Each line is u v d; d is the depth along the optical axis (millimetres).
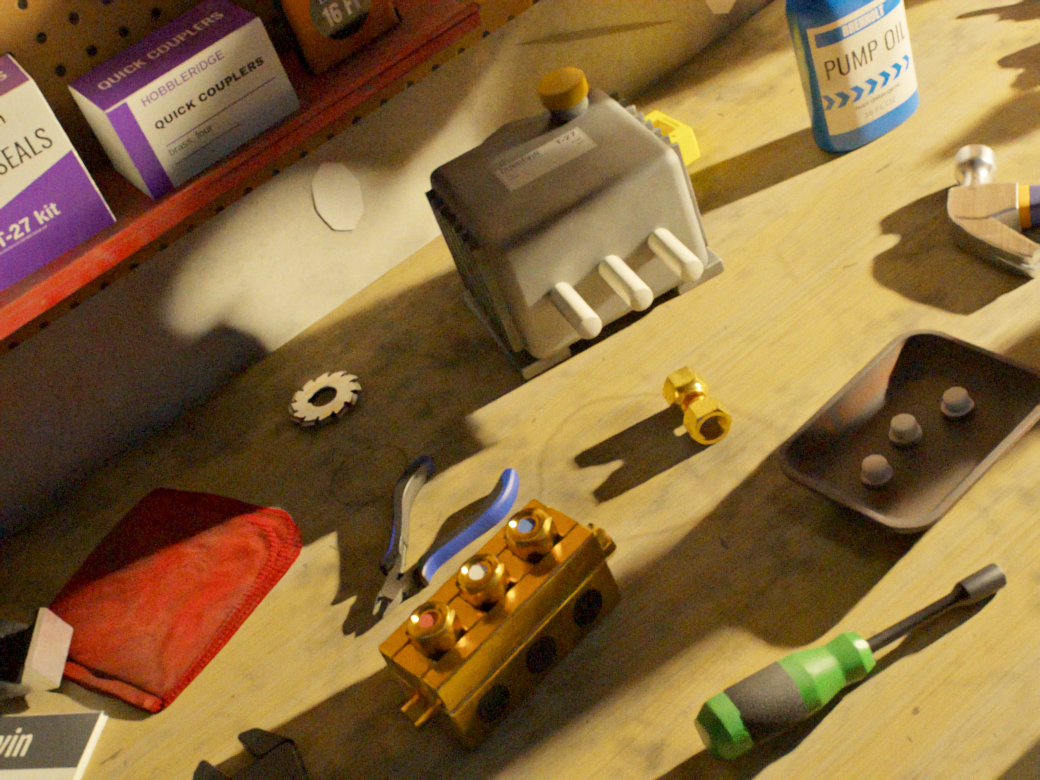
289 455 1133
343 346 1213
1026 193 1050
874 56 1147
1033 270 1016
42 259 994
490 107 1272
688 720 849
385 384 1160
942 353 968
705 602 907
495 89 1267
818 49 1131
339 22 1059
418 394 1138
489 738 883
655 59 1351
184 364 1203
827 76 1145
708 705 802
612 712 869
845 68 1143
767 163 1214
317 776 903
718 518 953
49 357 1135
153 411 1204
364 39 1076
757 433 996
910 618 831
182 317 1185
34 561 1136
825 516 926
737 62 1339
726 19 1380
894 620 855
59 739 983
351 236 1244
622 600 928
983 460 903
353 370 1186
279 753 904
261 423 1173
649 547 953
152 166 1002
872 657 817
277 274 1218
